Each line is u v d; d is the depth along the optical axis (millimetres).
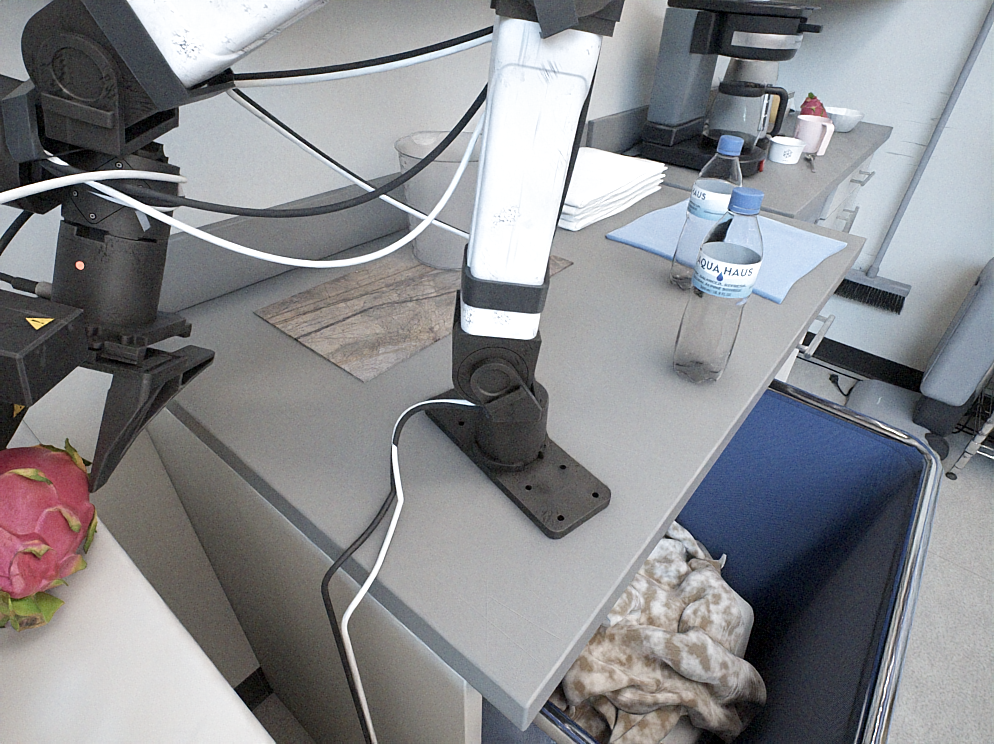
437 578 403
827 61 1860
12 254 547
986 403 2010
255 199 723
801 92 1946
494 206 347
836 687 532
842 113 1762
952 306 1946
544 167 335
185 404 545
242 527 616
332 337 647
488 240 360
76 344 282
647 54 1353
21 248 551
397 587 396
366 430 526
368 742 581
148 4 263
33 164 314
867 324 2149
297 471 481
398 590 394
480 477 485
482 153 340
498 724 579
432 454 505
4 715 265
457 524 443
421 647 408
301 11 285
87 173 285
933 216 1866
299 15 289
